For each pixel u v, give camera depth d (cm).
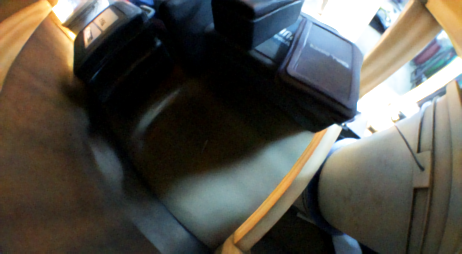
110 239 11.3
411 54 14.7
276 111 34.5
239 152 32.3
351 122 58.8
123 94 29.9
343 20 65.4
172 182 30.9
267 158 31.7
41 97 12.0
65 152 13.8
